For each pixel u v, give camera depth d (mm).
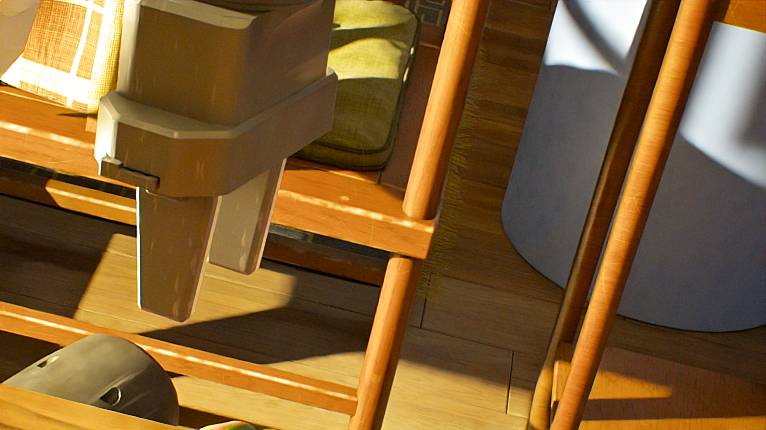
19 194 2615
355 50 2282
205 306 2598
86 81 1936
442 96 1965
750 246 2745
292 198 2028
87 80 1936
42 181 2618
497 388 2574
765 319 2850
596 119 2716
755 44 2582
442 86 1961
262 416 2412
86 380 1781
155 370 1839
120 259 2655
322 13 751
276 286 2677
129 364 1821
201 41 696
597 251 2329
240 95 703
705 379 2386
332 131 2096
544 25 3656
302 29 737
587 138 2735
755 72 2601
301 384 2156
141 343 2160
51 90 1959
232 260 796
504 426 2500
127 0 707
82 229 2701
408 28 2378
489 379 2588
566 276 2818
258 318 2600
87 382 1779
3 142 2038
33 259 2610
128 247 2685
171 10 698
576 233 2787
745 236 2733
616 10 2653
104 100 715
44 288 2556
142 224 741
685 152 2666
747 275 2773
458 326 2686
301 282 2699
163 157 697
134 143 700
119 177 703
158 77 708
